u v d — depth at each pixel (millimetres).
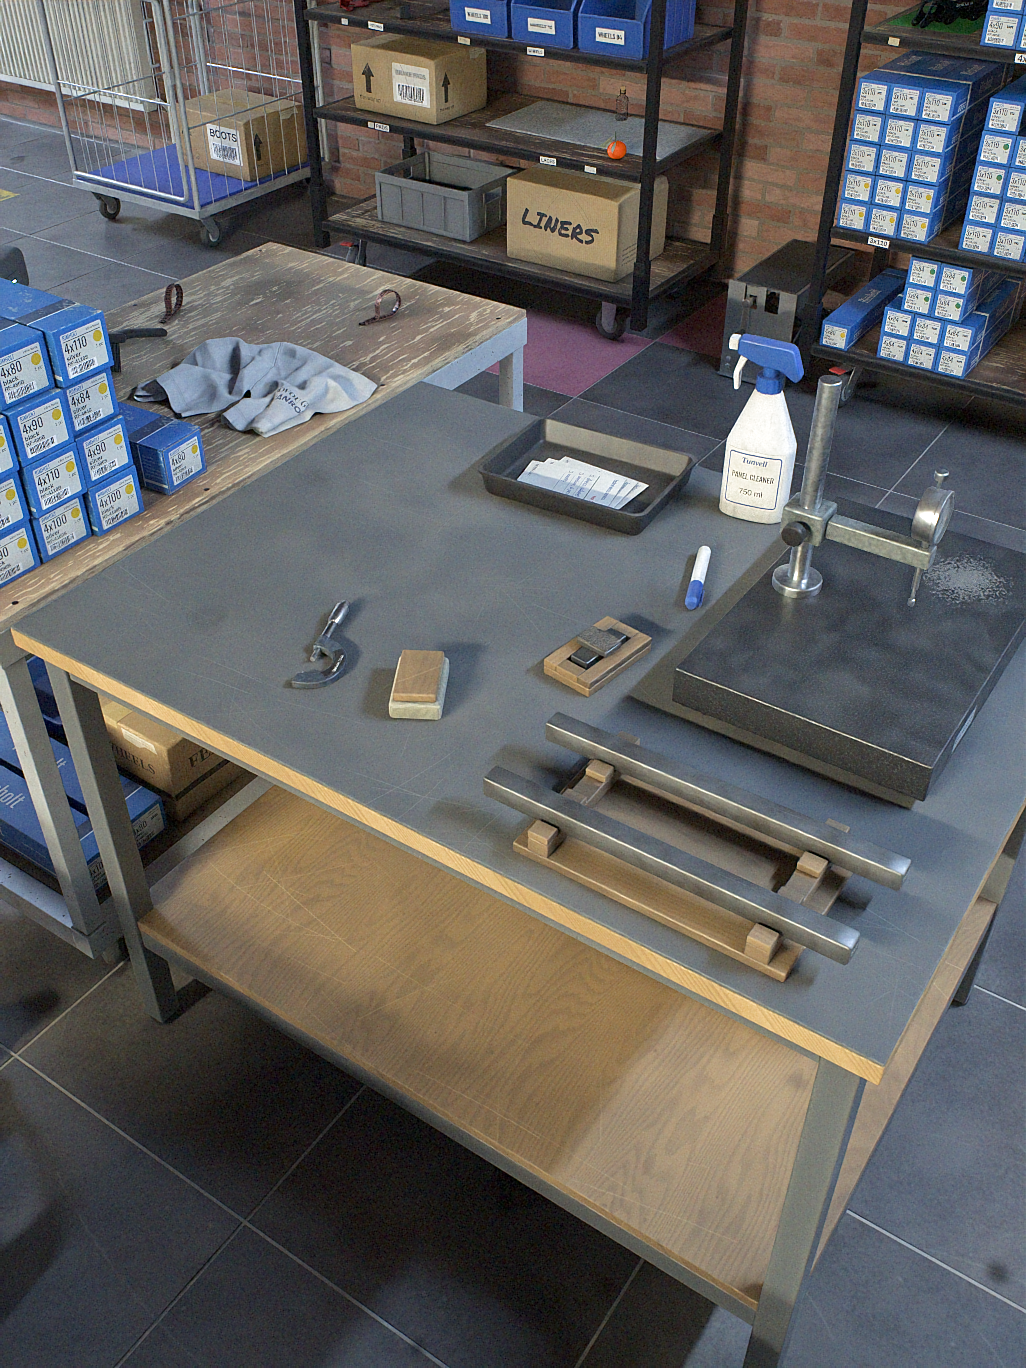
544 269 4210
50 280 4618
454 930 1922
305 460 1938
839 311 3748
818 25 3937
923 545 1437
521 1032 1779
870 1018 1142
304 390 2084
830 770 1397
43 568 1727
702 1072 1729
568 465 1913
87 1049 2064
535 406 3838
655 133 3696
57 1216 1842
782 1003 1155
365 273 2555
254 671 1534
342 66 5015
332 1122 1962
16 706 1709
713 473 1907
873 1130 1661
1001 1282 1767
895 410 3816
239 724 1458
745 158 4289
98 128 5968
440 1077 1723
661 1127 1664
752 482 1762
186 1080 2018
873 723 1363
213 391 2110
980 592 1553
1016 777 1388
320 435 2035
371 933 1918
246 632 1596
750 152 4266
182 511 1842
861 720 1367
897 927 1224
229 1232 1823
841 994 1163
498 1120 1672
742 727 1428
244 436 2020
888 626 1500
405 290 2486
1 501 1635
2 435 1593
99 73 5632
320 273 2555
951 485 3470
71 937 2030
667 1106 1688
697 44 3788
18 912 2289
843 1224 1832
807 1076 1724
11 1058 2052
